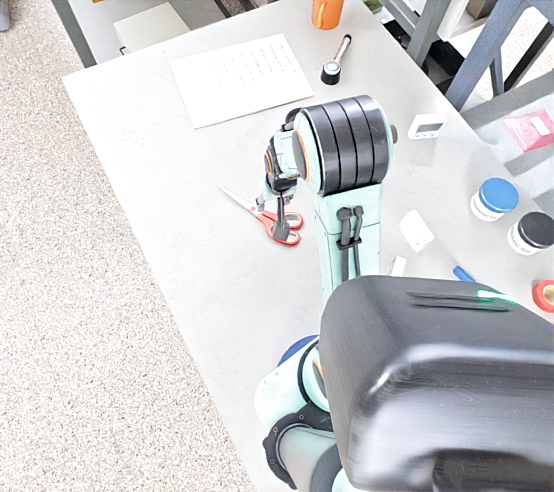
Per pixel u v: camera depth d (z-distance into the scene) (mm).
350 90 1051
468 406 88
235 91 1025
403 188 950
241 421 752
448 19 1019
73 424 1441
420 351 91
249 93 1025
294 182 641
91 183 1794
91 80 1025
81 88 1015
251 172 948
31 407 1455
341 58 1066
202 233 886
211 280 848
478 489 88
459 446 89
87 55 1272
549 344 96
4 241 1678
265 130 993
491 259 894
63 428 1435
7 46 2057
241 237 887
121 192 914
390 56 1100
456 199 946
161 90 1024
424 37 1059
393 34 1859
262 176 945
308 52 1092
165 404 1478
